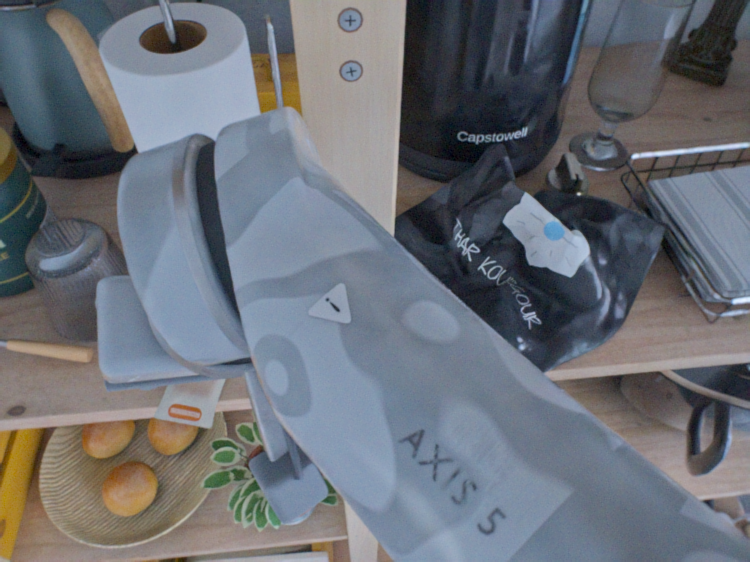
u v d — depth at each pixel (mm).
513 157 585
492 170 510
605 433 126
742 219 534
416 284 149
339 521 829
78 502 836
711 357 486
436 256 539
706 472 775
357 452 131
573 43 517
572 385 966
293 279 148
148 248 161
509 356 138
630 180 622
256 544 809
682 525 109
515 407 124
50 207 537
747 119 692
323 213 160
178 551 802
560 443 119
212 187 166
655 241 502
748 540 114
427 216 559
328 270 147
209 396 453
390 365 132
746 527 1207
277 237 154
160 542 809
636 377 841
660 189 561
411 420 125
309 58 231
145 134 370
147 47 367
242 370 238
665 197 554
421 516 120
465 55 497
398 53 233
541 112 556
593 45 810
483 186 517
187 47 386
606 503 110
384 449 126
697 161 595
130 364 253
